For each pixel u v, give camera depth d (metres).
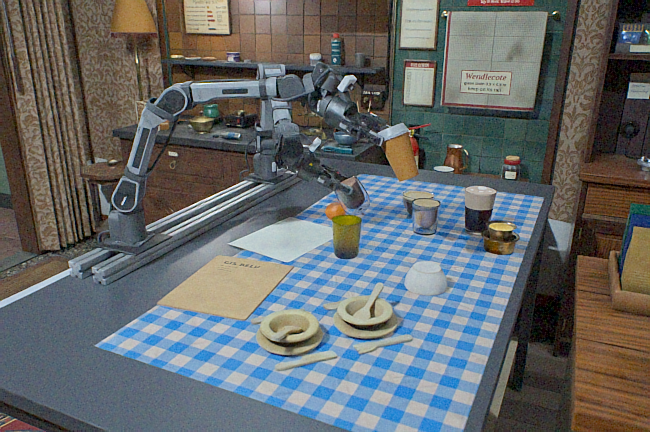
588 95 2.606
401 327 1.149
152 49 3.501
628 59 2.274
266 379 0.985
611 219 2.333
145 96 3.640
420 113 2.944
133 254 1.381
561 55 2.590
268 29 3.120
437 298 1.267
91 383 0.974
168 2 3.322
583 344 1.073
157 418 0.891
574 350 1.079
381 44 2.895
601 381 0.965
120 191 1.373
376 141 1.250
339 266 1.424
